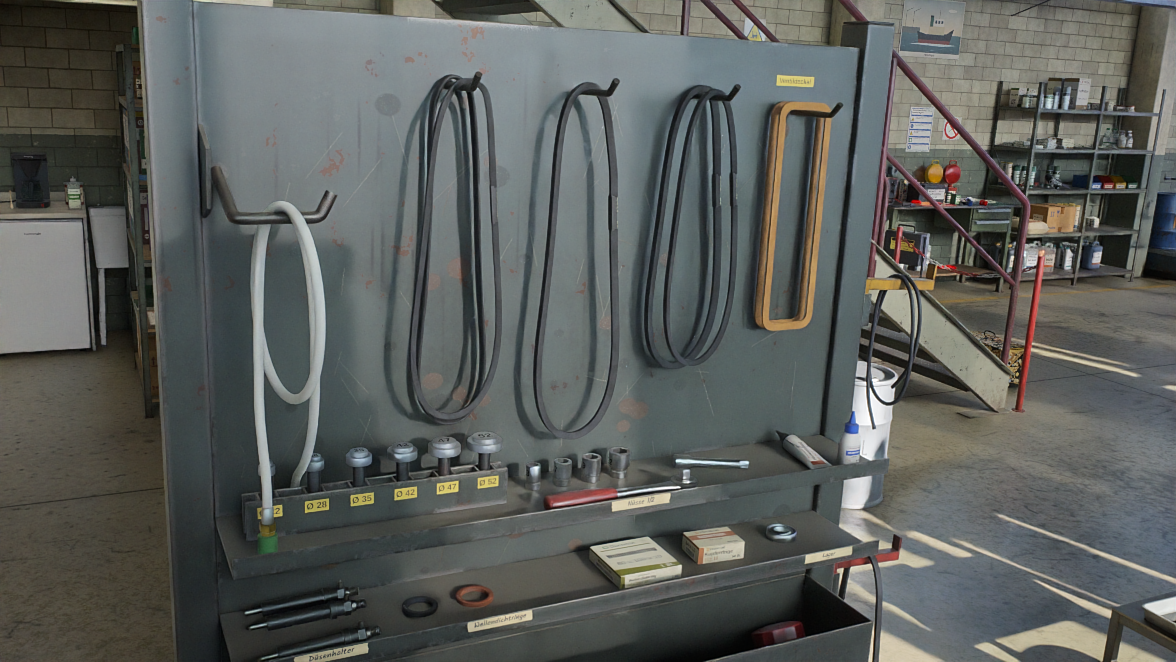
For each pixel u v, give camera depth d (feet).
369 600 5.019
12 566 12.407
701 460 5.562
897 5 30.797
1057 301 31.789
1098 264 35.738
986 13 32.390
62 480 14.977
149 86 4.140
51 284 20.730
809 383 6.096
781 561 5.518
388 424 4.981
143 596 11.857
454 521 4.786
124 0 11.685
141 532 13.453
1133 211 36.094
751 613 6.307
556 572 5.391
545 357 5.274
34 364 20.485
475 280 5.005
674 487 5.204
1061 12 33.786
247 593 4.867
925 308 18.898
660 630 6.020
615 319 5.197
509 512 4.913
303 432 4.803
